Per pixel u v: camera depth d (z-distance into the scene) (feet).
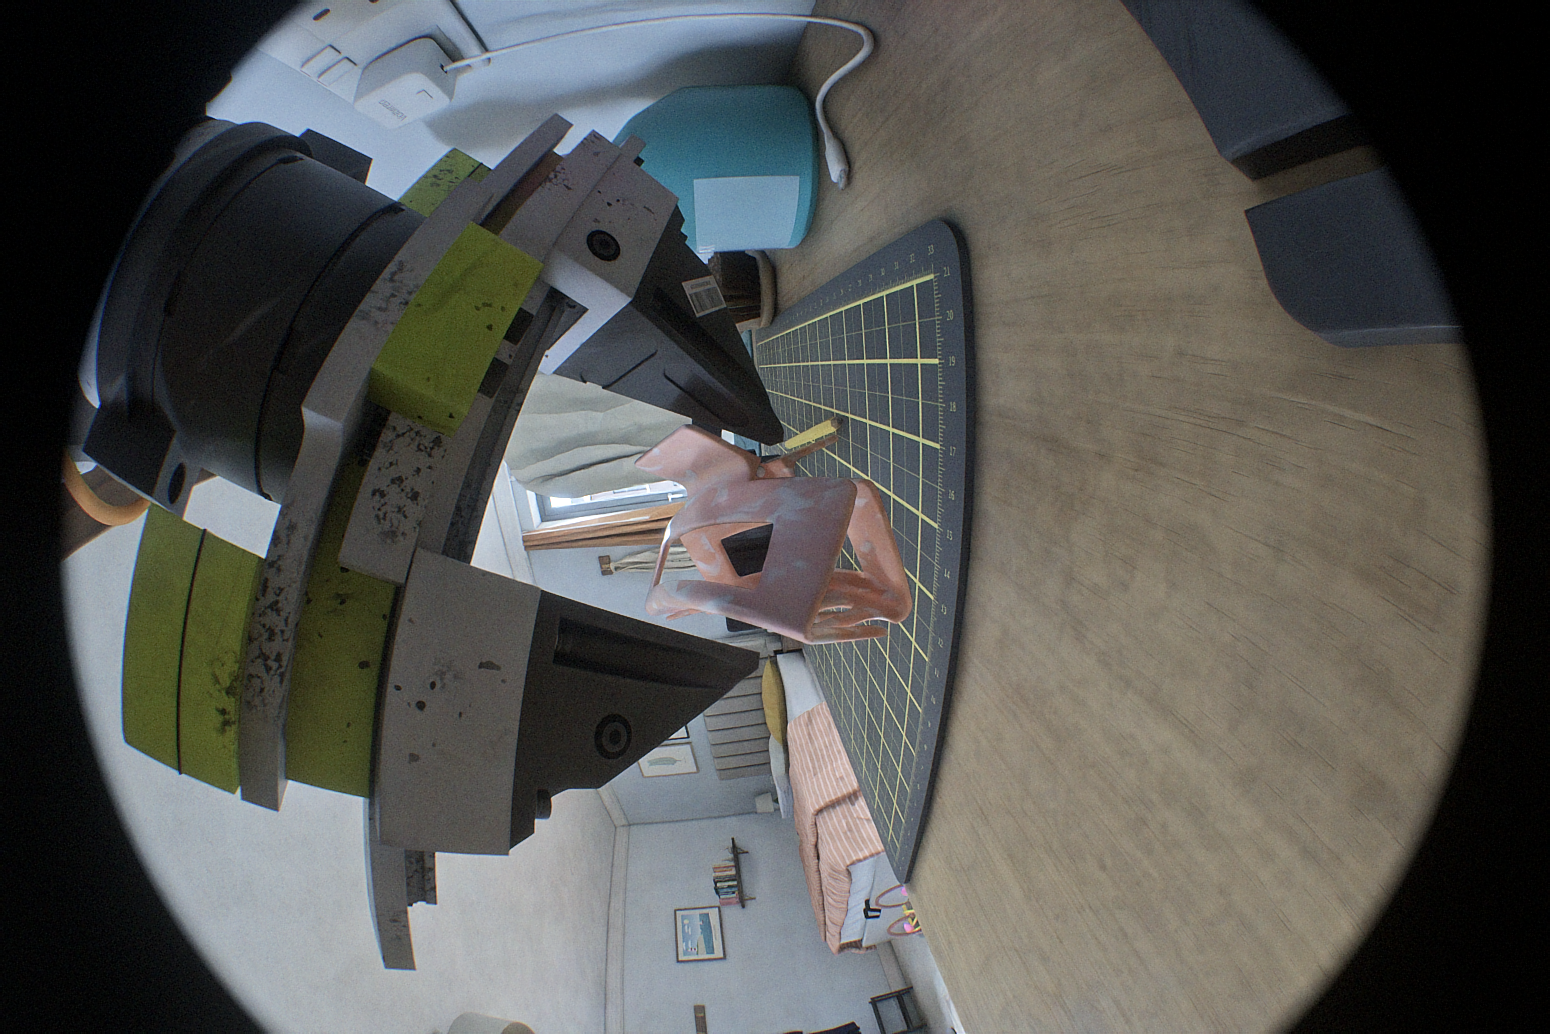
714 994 8.773
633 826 15.008
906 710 0.606
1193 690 0.174
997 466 0.360
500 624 0.192
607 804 14.203
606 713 0.239
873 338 0.557
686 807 15.084
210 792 1.455
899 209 0.426
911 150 0.362
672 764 14.148
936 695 0.504
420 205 0.219
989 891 0.384
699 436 0.374
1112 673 0.242
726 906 11.840
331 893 2.519
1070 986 0.214
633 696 0.258
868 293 0.543
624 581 11.818
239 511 2.733
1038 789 0.319
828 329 0.743
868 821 6.891
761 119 0.574
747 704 13.211
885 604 0.377
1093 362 0.230
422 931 3.734
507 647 0.192
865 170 0.479
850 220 0.572
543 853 8.682
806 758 8.560
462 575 0.181
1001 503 0.362
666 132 0.571
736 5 0.435
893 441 0.551
